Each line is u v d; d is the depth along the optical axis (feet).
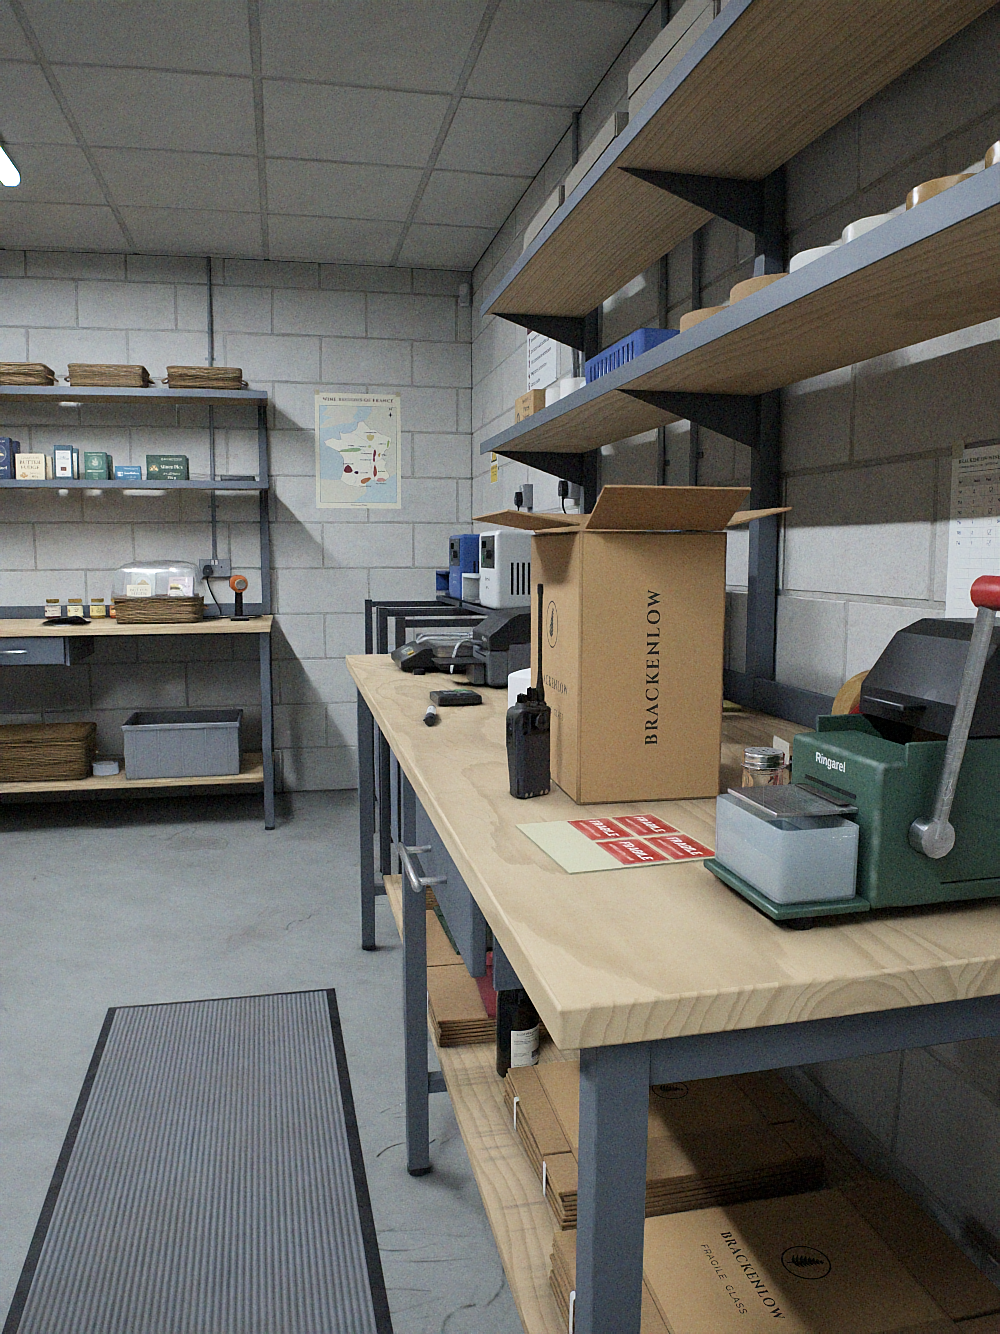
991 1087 4.297
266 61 8.762
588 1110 2.231
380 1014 8.274
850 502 5.345
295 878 11.770
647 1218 4.232
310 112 9.852
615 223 6.670
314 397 15.400
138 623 13.523
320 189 12.034
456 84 9.276
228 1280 5.092
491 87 9.329
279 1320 4.816
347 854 12.730
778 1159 4.736
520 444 8.829
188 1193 5.820
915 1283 3.790
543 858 3.137
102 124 10.008
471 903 3.339
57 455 13.817
